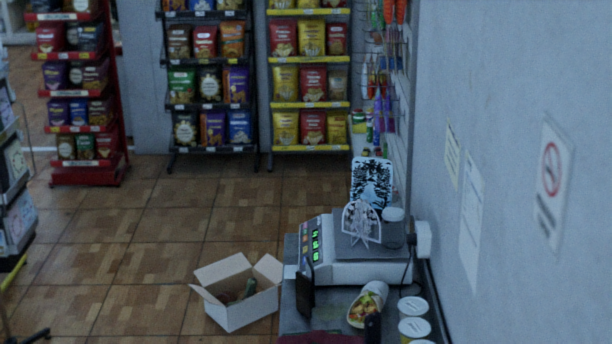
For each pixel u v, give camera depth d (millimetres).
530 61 1258
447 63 2029
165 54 5106
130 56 5282
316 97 5083
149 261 4179
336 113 5304
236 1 4818
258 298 3605
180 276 4028
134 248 4316
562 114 1101
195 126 5242
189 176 5221
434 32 2236
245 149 5174
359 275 2359
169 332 3572
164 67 5312
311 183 5070
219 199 4877
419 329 2077
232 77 5090
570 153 1060
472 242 1735
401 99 2943
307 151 5573
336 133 5249
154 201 4872
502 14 1438
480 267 1660
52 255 4264
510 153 1394
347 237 2453
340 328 2186
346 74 5313
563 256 1105
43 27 4739
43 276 4060
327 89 5363
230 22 5080
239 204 4804
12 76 7564
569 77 1068
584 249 1019
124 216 4687
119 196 4952
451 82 1974
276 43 4941
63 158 5088
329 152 5182
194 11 4770
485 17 1578
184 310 3736
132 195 4962
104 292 3902
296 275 2216
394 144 3219
